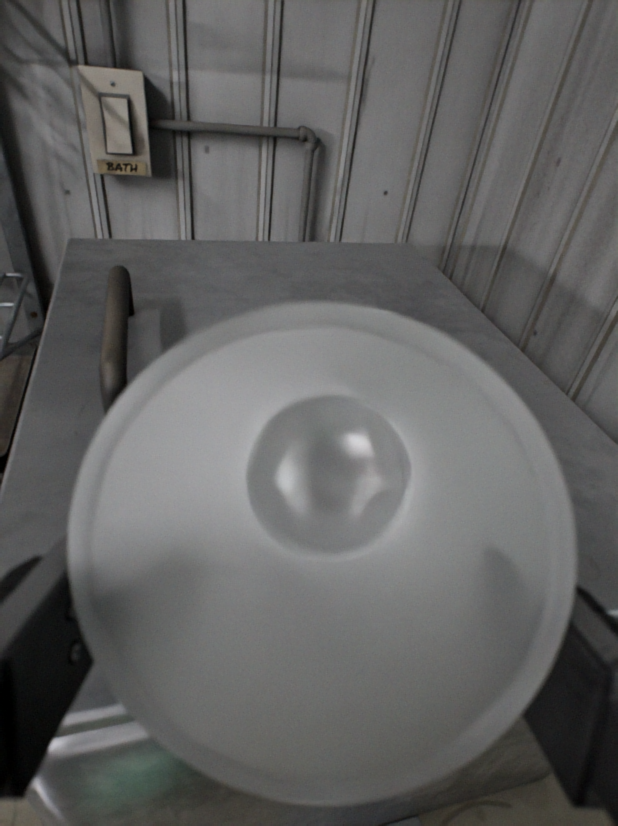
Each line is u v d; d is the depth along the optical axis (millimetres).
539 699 84
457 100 785
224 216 809
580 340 662
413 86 758
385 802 335
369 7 683
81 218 763
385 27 705
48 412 305
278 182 797
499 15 729
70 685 84
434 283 509
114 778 209
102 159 684
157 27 649
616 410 617
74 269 452
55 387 323
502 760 339
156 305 418
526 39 719
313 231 858
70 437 290
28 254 754
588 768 72
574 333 671
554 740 79
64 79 659
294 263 512
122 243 506
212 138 739
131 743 195
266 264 503
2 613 72
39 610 73
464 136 820
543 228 712
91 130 661
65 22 623
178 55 667
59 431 293
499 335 439
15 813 360
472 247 875
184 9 643
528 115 725
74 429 296
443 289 500
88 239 505
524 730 307
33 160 705
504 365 401
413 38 721
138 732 196
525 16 713
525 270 752
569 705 76
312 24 684
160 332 386
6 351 648
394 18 701
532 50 710
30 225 754
